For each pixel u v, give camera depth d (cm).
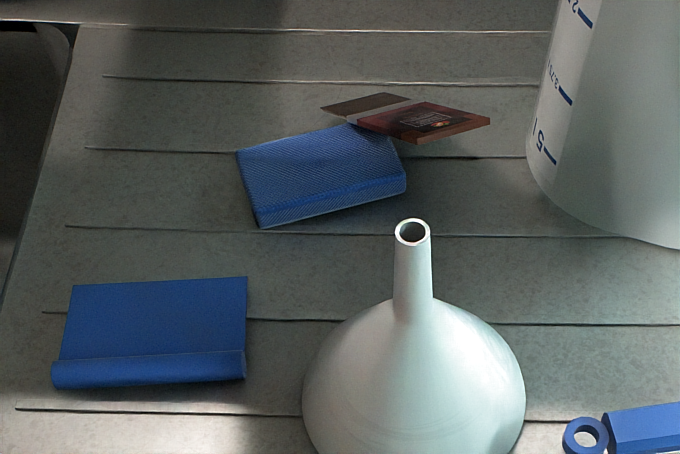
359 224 63.4
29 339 59.0
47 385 57.3
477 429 51.1
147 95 69.7
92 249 62.5
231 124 68.2
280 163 62.9
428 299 44.9
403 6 73.7
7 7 73.8
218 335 57.5
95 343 57.2
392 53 71.7
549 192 63.7
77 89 70.0
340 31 72.5
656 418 49.2
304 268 61.6
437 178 65.4
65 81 70.3
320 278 61.2
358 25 72.7
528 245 62.3
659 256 61.6
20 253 62.4
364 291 60.6
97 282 61.2
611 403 56.1
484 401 51.0
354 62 71.3
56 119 68.5
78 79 70.5
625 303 59.8
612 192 59.3
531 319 58.9
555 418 55.3
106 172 66.0
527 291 60.4
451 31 72.2
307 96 69.5
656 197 58.8
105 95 69.7
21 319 59.8
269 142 63.9
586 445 54.7
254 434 55.4
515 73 70.4
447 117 60.1
